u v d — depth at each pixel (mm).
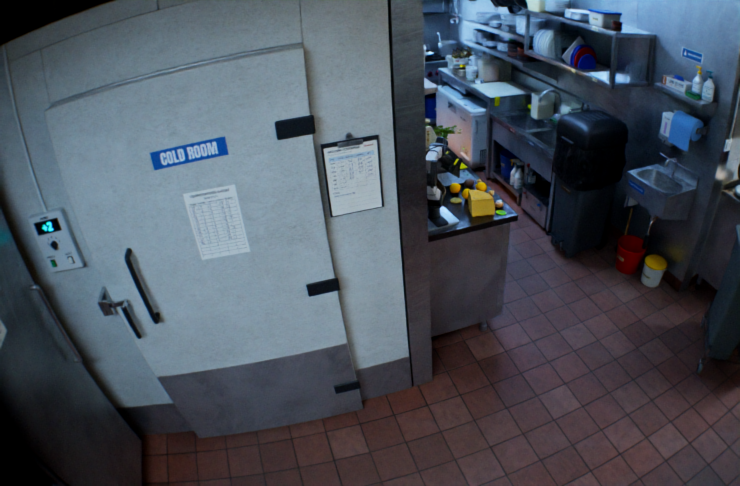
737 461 1739
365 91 1656
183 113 1347
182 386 1827
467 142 4911
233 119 1431
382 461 2062
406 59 1657
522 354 2745
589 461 1985
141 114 1282
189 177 1450
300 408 2174
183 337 1717
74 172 1240
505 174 4602
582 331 2888
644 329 2840
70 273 1445
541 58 3691
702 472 1752
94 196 1312
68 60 1132
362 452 2109
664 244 3249
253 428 2128
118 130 1265
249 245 1659
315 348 2016
